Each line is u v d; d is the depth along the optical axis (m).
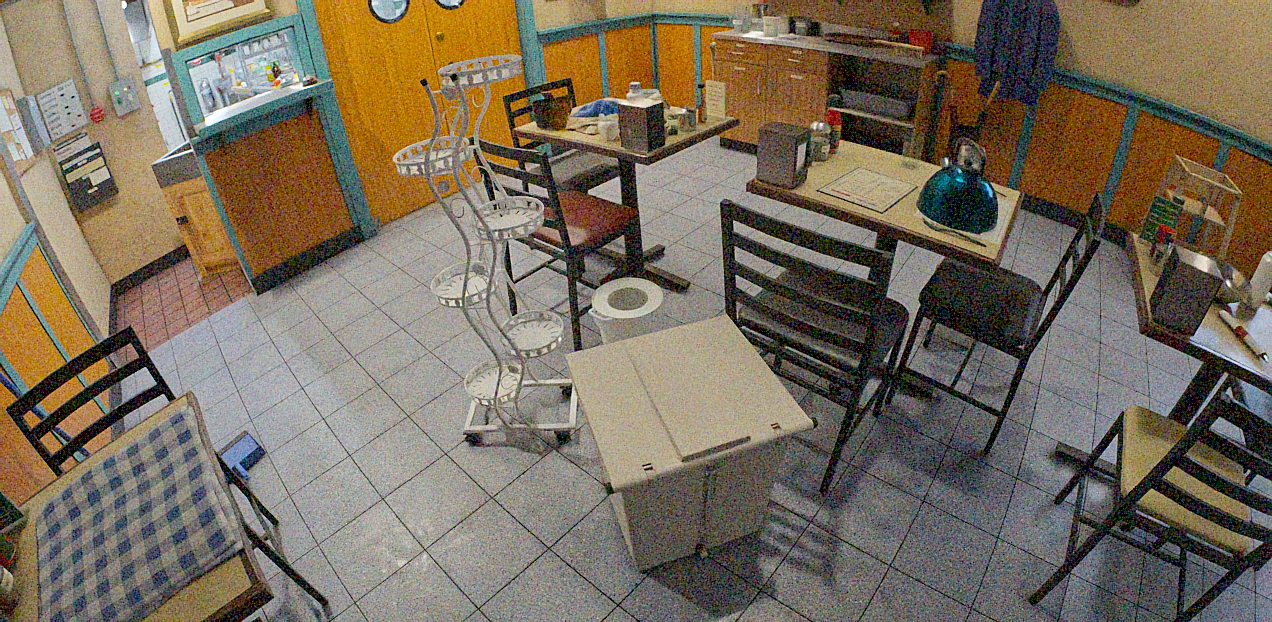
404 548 1.418
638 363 1.277
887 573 1.252
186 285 2.896
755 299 1.341
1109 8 1.973
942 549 1.279
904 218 1.314
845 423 1.331
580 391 1.218
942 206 1.260
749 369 1.239
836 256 1.064
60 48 1.985
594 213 2.053
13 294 1.179
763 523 1.435
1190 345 0.811
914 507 1.408
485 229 1.274
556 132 2.080
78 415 1.380
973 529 1.310
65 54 2.031
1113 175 2.411
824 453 1.617
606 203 2.129
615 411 1.160
